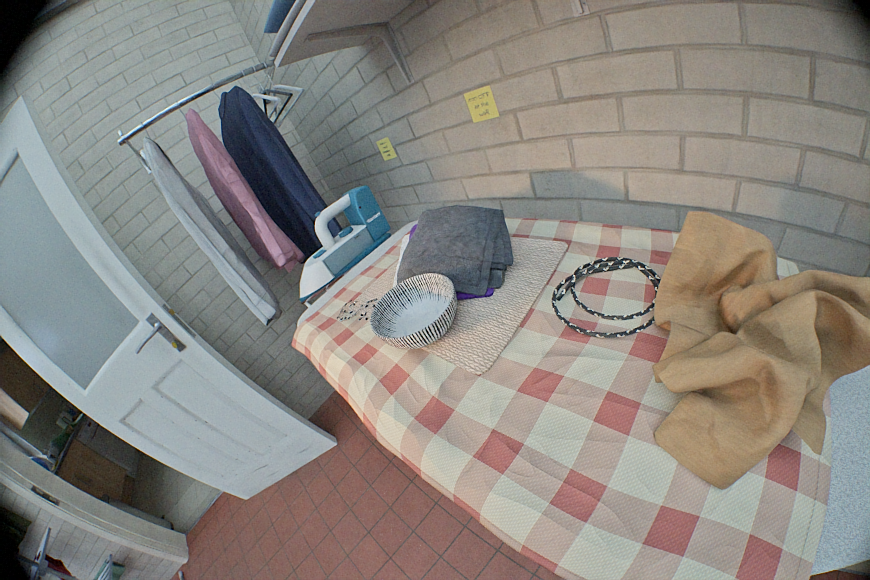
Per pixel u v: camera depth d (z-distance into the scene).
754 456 0.084
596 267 0.287
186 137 0.693
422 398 0.253
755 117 0.207
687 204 0.391
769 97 0.171
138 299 0.531
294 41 0.342
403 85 0.584
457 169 0.710
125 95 0.422
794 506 0.061
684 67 0.237
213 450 0.878
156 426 0.685
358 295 0.456
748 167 0.264
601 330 0.235
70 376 0.411
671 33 0.211
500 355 0.259
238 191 0.543
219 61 0.659
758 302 0.131
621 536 0.111
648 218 0.470
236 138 0.670
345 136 0.880
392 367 0.299
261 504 1.052
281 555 0.812
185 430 0.777
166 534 0.795
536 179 0.586
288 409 1.035
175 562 0.720
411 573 0.691
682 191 0.383
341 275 0.584
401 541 0.798
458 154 0.668
